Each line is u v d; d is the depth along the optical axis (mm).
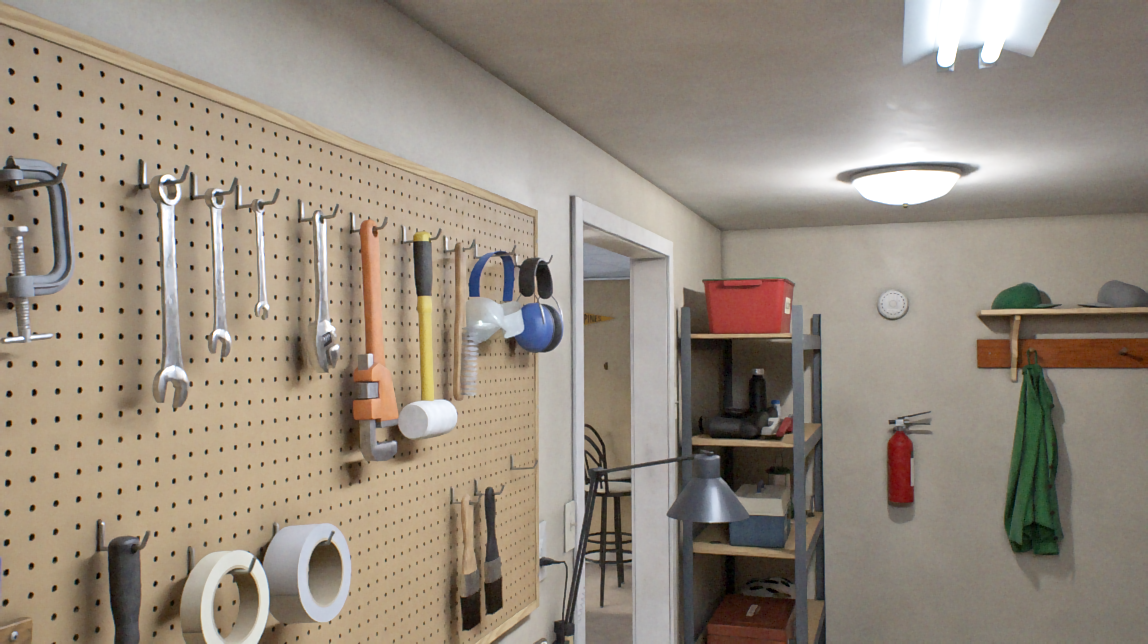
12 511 861
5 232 825
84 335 938
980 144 2699
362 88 1488
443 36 1734
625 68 1937
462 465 1747
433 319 1644
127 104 995
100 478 954
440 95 1746
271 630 1209
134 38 1043
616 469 2129
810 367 4491
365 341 1374
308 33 1353
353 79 1463
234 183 1065
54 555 902
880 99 2197
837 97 2176
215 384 1115
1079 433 4155
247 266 1173
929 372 4338
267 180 1213
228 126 1144
